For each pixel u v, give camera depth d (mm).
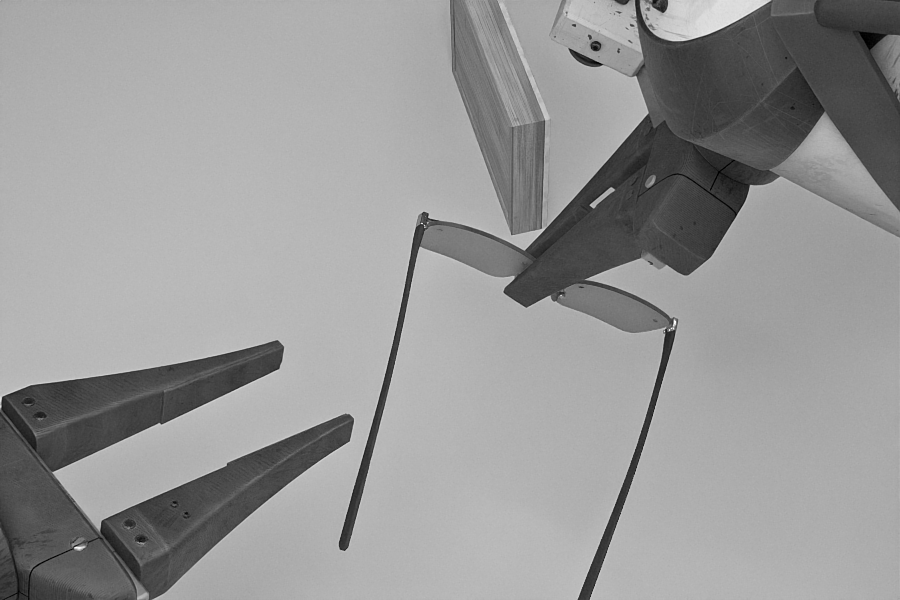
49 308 1017
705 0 436
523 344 992
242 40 1154
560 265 715
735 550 905
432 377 979
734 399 964
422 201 1061
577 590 893
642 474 936
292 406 969
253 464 622
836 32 400
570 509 923
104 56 1148
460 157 1083
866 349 983
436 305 1011
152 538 583
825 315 999
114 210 1063
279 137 1098
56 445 619
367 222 1052
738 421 955
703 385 971
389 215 1055
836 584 891
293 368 986
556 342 992
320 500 931
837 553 903
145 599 576
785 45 412
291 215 1057
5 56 1151
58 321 1011
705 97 443
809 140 445
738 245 1033
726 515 918
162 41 1156
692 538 910
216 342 998
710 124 447
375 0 1175
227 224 1054
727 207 632
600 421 958
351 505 698
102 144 1098
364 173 1077
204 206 1064
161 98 1122
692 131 457
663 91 463
